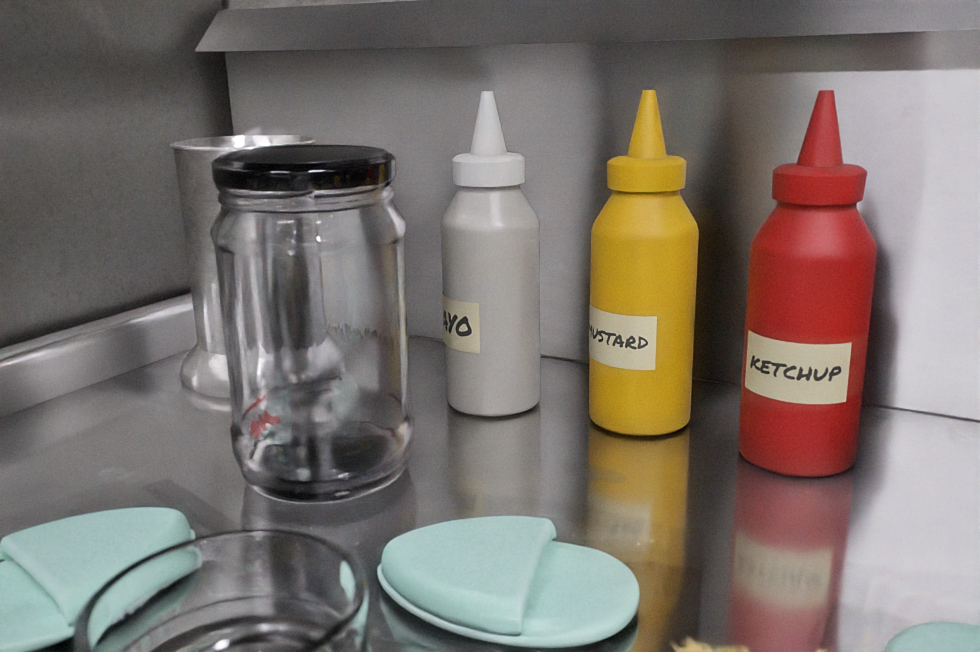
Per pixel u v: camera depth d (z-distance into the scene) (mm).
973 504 431
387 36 618
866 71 505
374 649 334
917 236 514
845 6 487
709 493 445
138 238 685
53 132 616
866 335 448
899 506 430
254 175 393
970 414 525
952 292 513
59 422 551
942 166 499
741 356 581
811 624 344
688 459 482
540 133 607
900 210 515
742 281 568
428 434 521
